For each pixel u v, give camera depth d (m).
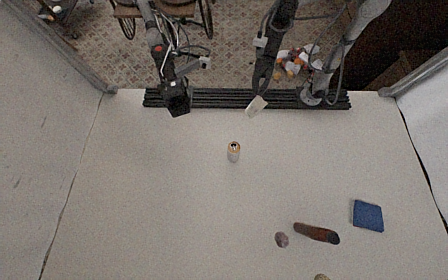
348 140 0.830
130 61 2.240
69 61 0.747
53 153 0.704
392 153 0.801
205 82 2.082
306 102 0.861
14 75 0.572
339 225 0.699
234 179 0.778
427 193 0.734
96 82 0.874
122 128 0.888
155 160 0.821
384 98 0.910
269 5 2.569
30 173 0.628
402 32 1.048
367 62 1.272
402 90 0.855
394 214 0.708
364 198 0.734
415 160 0.787
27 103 0.616
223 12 2.540
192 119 0.896
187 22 2.374
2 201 0.549
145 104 0.903
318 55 2.188
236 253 0.674
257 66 0.585
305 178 0.771
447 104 0.694
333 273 0.642
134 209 0.744
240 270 0.654
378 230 0.678
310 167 0.788
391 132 0.839
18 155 0.586
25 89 0.605
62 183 0.751
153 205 0.747
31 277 0.638
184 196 0.757
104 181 0.791
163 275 0.655
